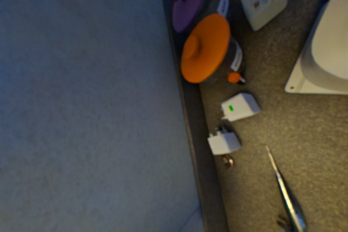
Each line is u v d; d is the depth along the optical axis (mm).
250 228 218
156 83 212
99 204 118
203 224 223
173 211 182
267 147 176
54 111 108
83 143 119
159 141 190
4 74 92
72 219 103
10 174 85
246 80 196
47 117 104
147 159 168
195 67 159
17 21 103
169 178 190
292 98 148
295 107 146
